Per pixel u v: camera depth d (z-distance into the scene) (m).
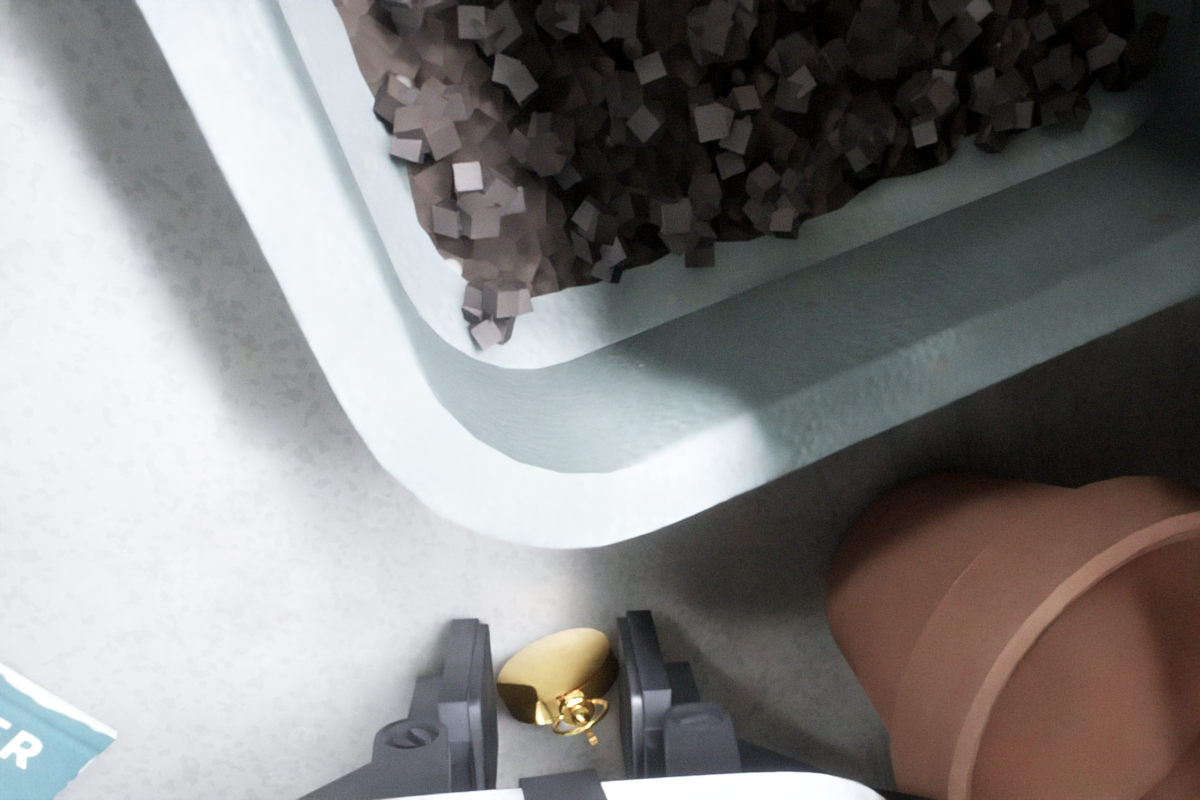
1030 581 0.172
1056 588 0.167
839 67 0.137
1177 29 0.155
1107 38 0.152
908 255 0.143
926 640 0.185
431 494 0.106
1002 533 0.184
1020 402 0.245
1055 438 0.254
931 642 0.184
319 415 0.187
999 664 0.169
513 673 0.214
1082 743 0.238
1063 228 0.137
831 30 0.140
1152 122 0.158
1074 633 0.248
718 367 0.128
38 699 0.188
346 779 0.166
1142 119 0.159
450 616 0.215
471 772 0.176
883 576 0.218
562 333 0.142
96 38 0.152
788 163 0.145
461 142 0.129
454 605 0.214
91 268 0.164
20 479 0.174
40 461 0.174
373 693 0.216
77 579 0.184
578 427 0.123
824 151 0.144
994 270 0.131
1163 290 0.130
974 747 0.174
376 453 0.102
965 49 0.148
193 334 0.174
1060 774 0.235
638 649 0.194
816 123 0.144
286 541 0.195
